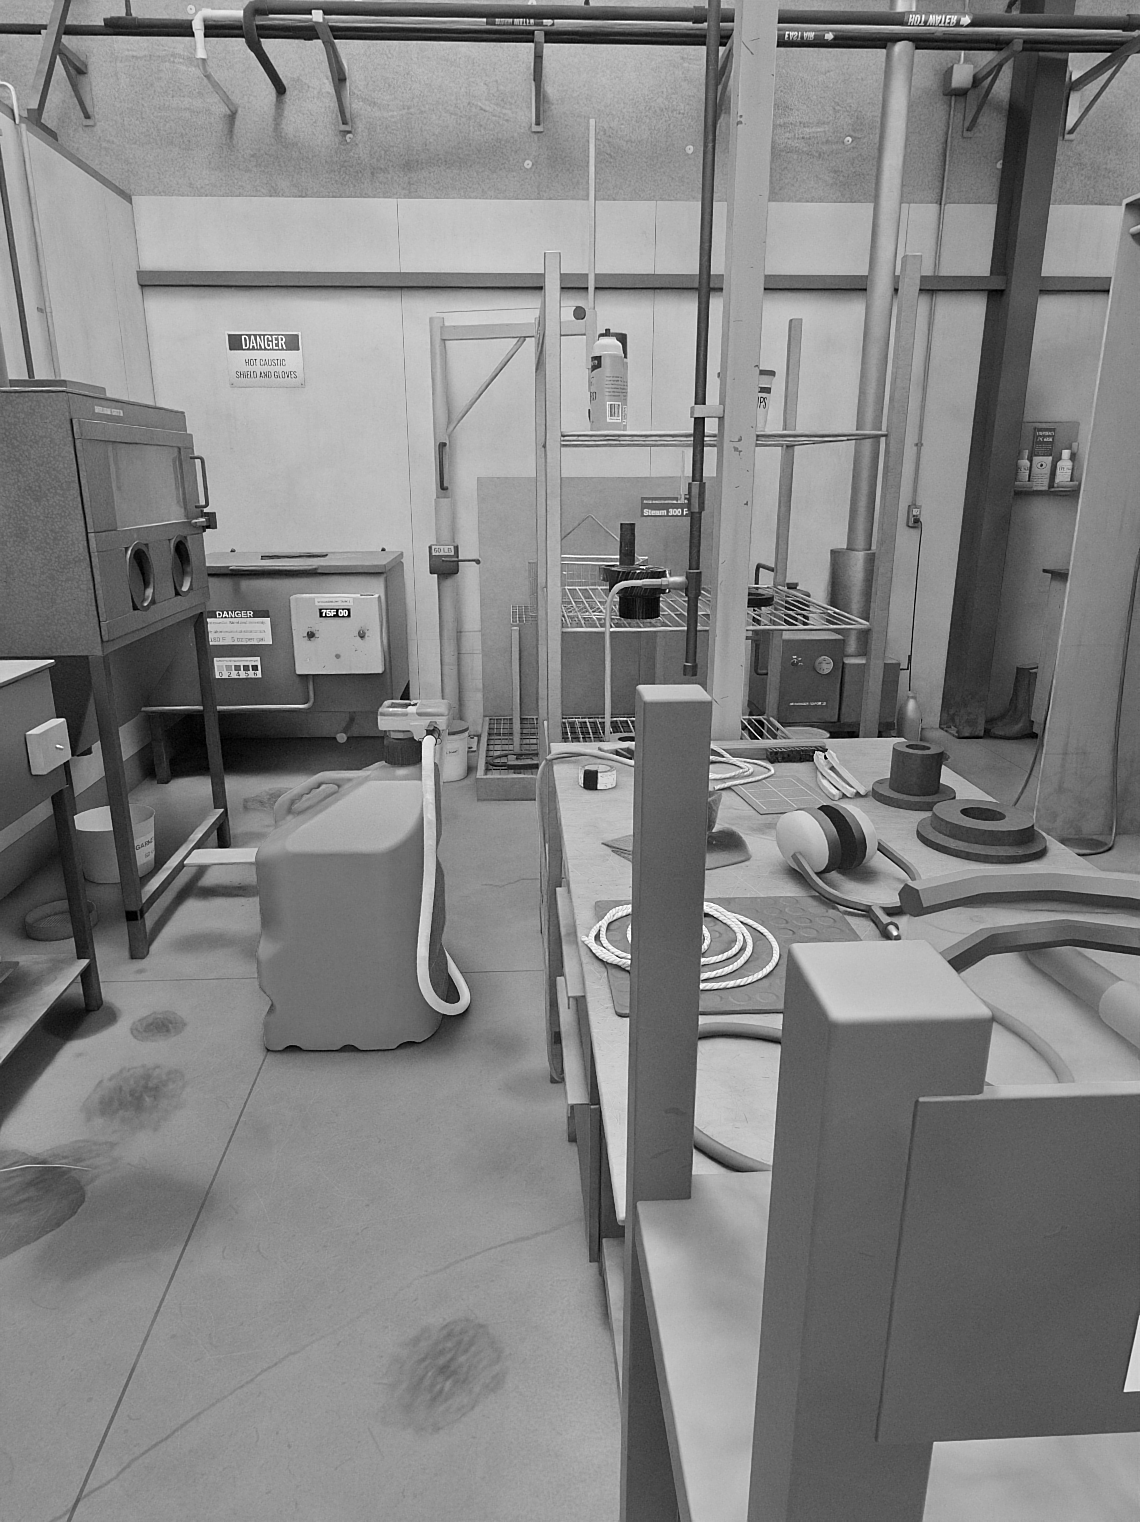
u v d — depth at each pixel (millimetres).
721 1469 427
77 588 2534
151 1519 1317
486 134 4477
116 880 3373
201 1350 1571
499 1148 2041
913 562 5133
